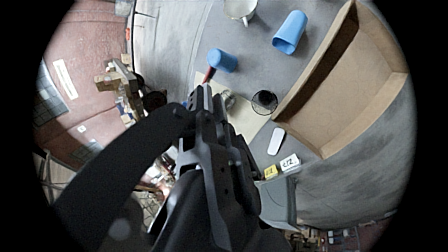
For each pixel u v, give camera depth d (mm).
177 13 675
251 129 345
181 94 1481
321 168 851
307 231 1862
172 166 4811
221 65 200
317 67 139
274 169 361
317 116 195
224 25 188
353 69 79
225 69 231
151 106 1554
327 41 78
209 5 528
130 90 832
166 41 1013
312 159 263
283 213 601
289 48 153
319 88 160
